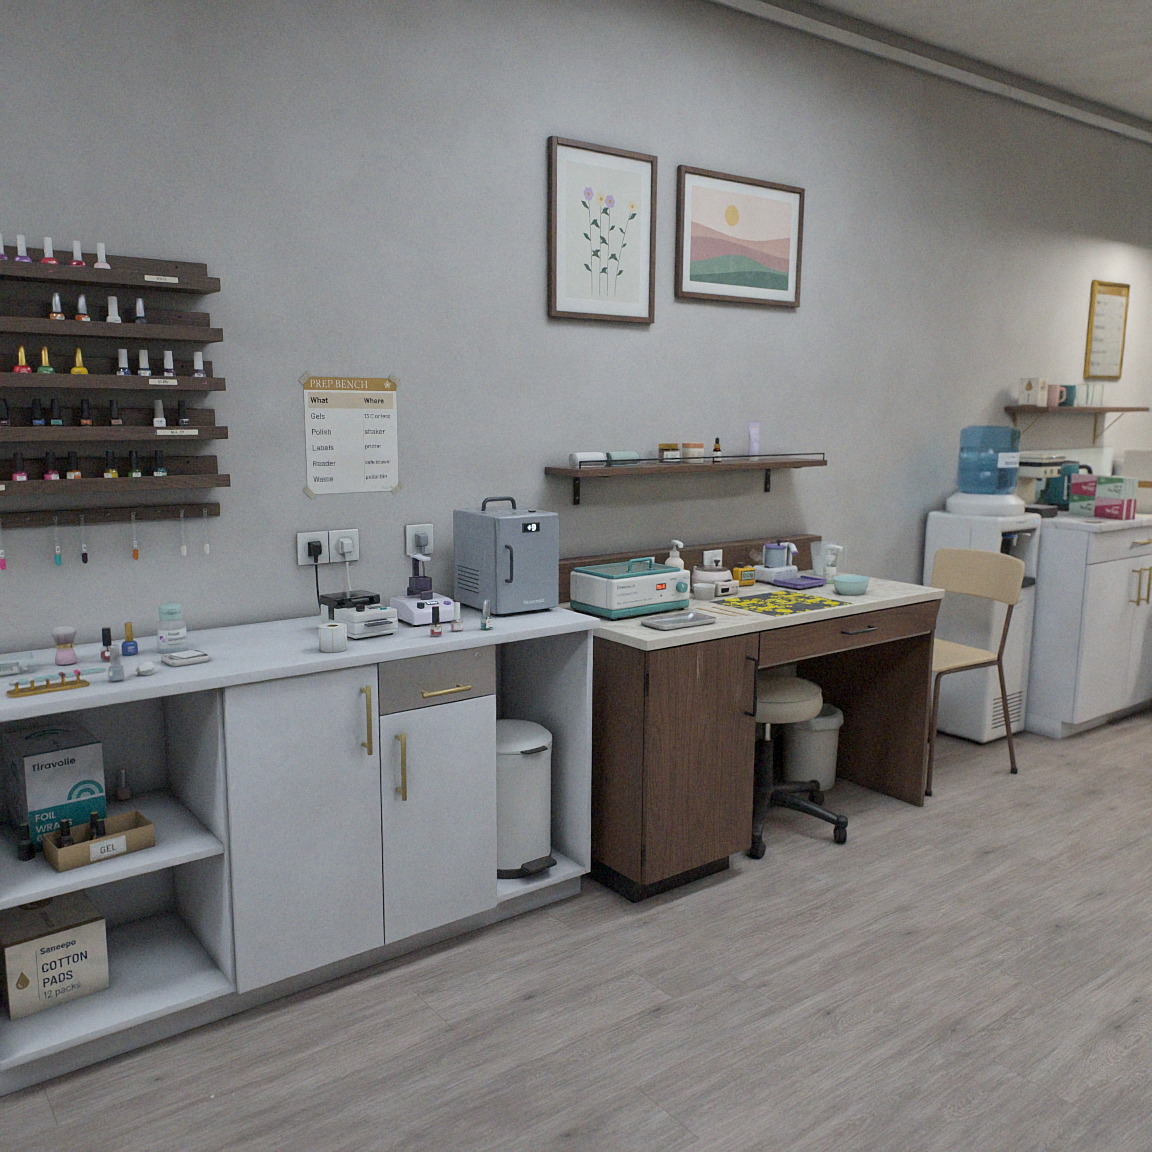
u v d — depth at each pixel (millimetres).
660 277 3263
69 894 2318
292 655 2278
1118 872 3046
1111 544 4168
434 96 2719
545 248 2990
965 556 3979
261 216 2492
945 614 4225
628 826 2779
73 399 2300
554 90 2937
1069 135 4539
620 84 3071
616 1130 1946
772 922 2729
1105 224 4822
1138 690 4492
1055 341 4705
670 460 3249
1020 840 3262
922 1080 2099
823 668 3803
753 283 3495
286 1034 2234
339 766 2309
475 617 2699
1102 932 2697
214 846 2188
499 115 2842
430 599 2643
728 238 3398
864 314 3882
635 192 3143
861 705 3679
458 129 2774
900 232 3942
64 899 2295
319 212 2576
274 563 2629
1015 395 4570
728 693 2841
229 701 2137
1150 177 5007
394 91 2651
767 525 3719
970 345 4315
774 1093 2054
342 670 2281
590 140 3033
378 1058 2154
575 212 3021
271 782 2217
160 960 2345
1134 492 4225
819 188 3642
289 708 2219
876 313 3923
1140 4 3515
